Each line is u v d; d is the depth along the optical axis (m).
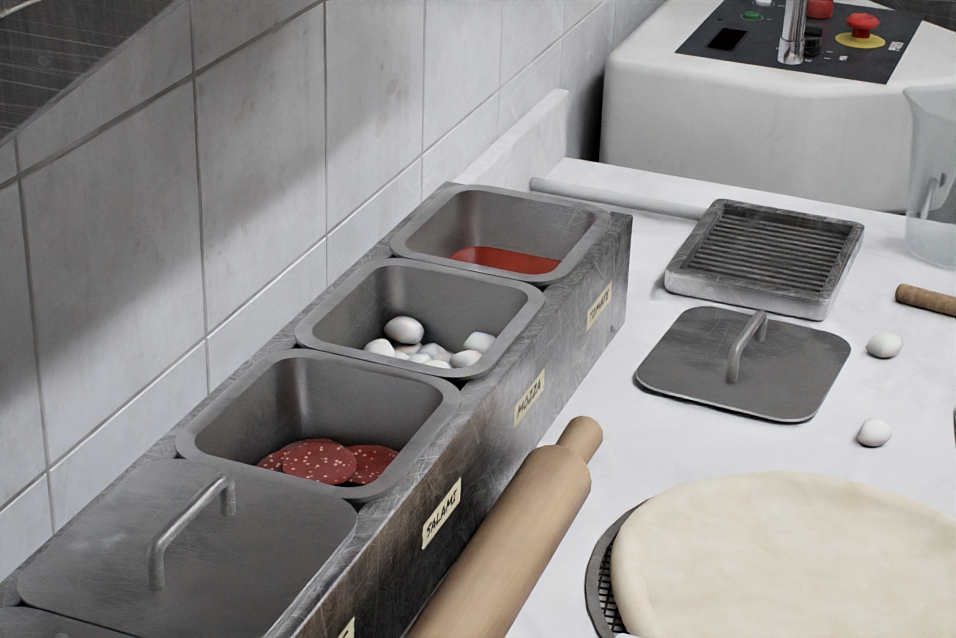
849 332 1.596
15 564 1.084
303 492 1.110
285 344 1.304
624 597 1.186
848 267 1.692
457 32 1.632
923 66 2.002
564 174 1.919
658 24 2.114
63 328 1.084
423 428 1.193
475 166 1.718
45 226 1.043
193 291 1.236
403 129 1.552
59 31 0.763
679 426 1.432
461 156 1.708
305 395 1.289
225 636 0.974
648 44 2.041
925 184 2.017
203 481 1.117
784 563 1.247
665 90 1.983
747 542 1.269
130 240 1.140
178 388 1.243
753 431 1.429
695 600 1.203
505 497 1.234
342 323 1.371
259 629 0.981
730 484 1.325
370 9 1.433
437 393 1.244
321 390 1.284
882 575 1.238
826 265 1.691
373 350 1.369
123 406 1.175
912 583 1.230
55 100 0.793
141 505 1.090
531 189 1.856
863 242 1.780
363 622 1.091
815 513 1.307
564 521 1.238
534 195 1.570
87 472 1.145
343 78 1.409
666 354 1.528
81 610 0.991
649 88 1.989
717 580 1.225
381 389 1.264
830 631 1.177
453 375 1.262
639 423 1.434
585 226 1.549
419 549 1.167
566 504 1.246
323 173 1.408
